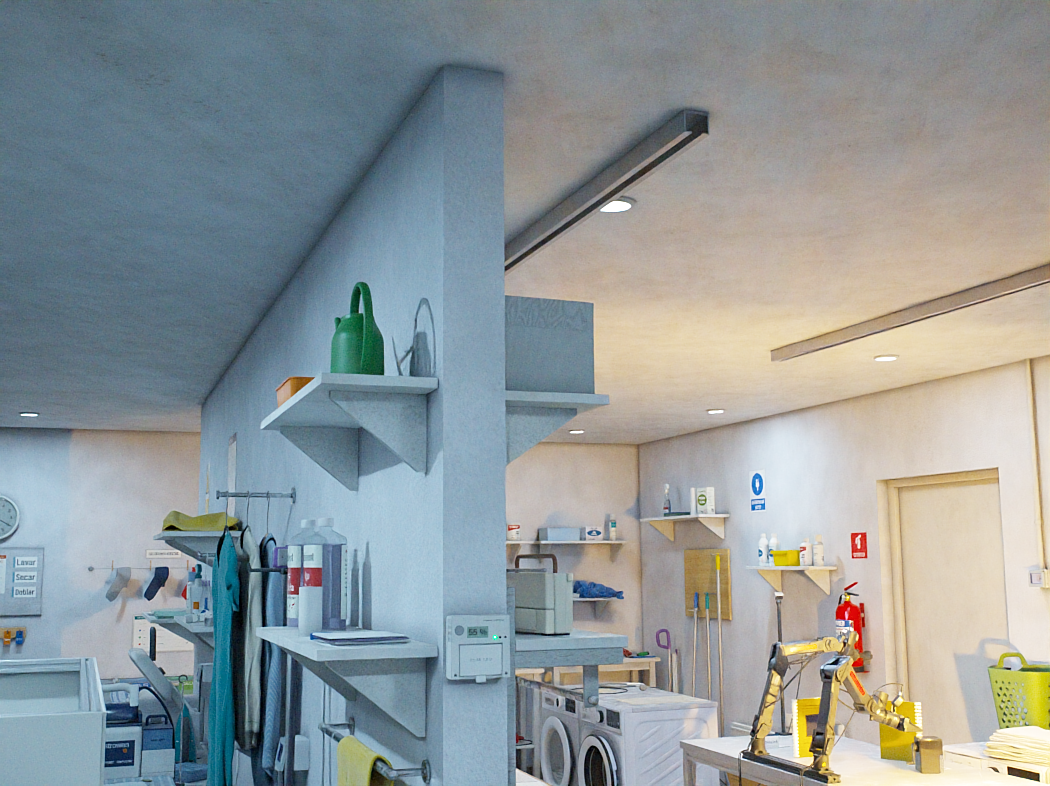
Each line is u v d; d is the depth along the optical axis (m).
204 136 2.632
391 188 2.635
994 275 4.001
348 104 2.455
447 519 2.147
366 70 2.286
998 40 2.178
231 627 3.415
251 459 4.763
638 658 9.074
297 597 2.732
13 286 4.033
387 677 2.183
